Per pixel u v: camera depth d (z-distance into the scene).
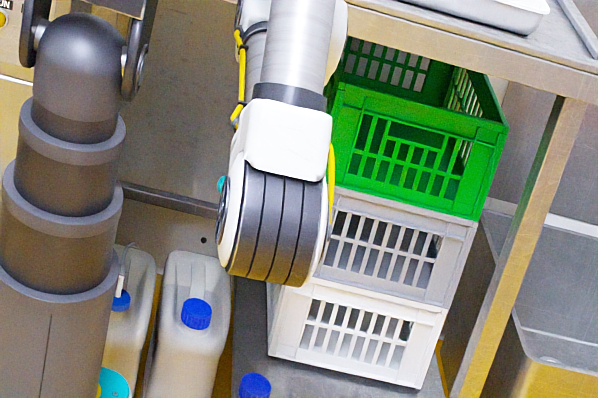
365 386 1.920
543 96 2.291
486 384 2.101
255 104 0.971
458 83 2.012
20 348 1.208
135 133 2.304
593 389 1.949
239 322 1.968
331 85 1.740
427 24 1.470
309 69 0.987
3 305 1.196
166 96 2.269
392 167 1.748
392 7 1.458
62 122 1.120
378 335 1.899
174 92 2.265
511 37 1.490
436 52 1.488
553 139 1.576
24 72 1.460
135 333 2.233
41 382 1.229
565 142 1.579
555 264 2.402
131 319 2.267
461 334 2.307
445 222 1.796
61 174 1.135
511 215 2.355
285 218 0.956
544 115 2.311
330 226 1.010
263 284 2.088
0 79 1.464
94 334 1.241
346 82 1.676
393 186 1.763
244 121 1.008
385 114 1.706
